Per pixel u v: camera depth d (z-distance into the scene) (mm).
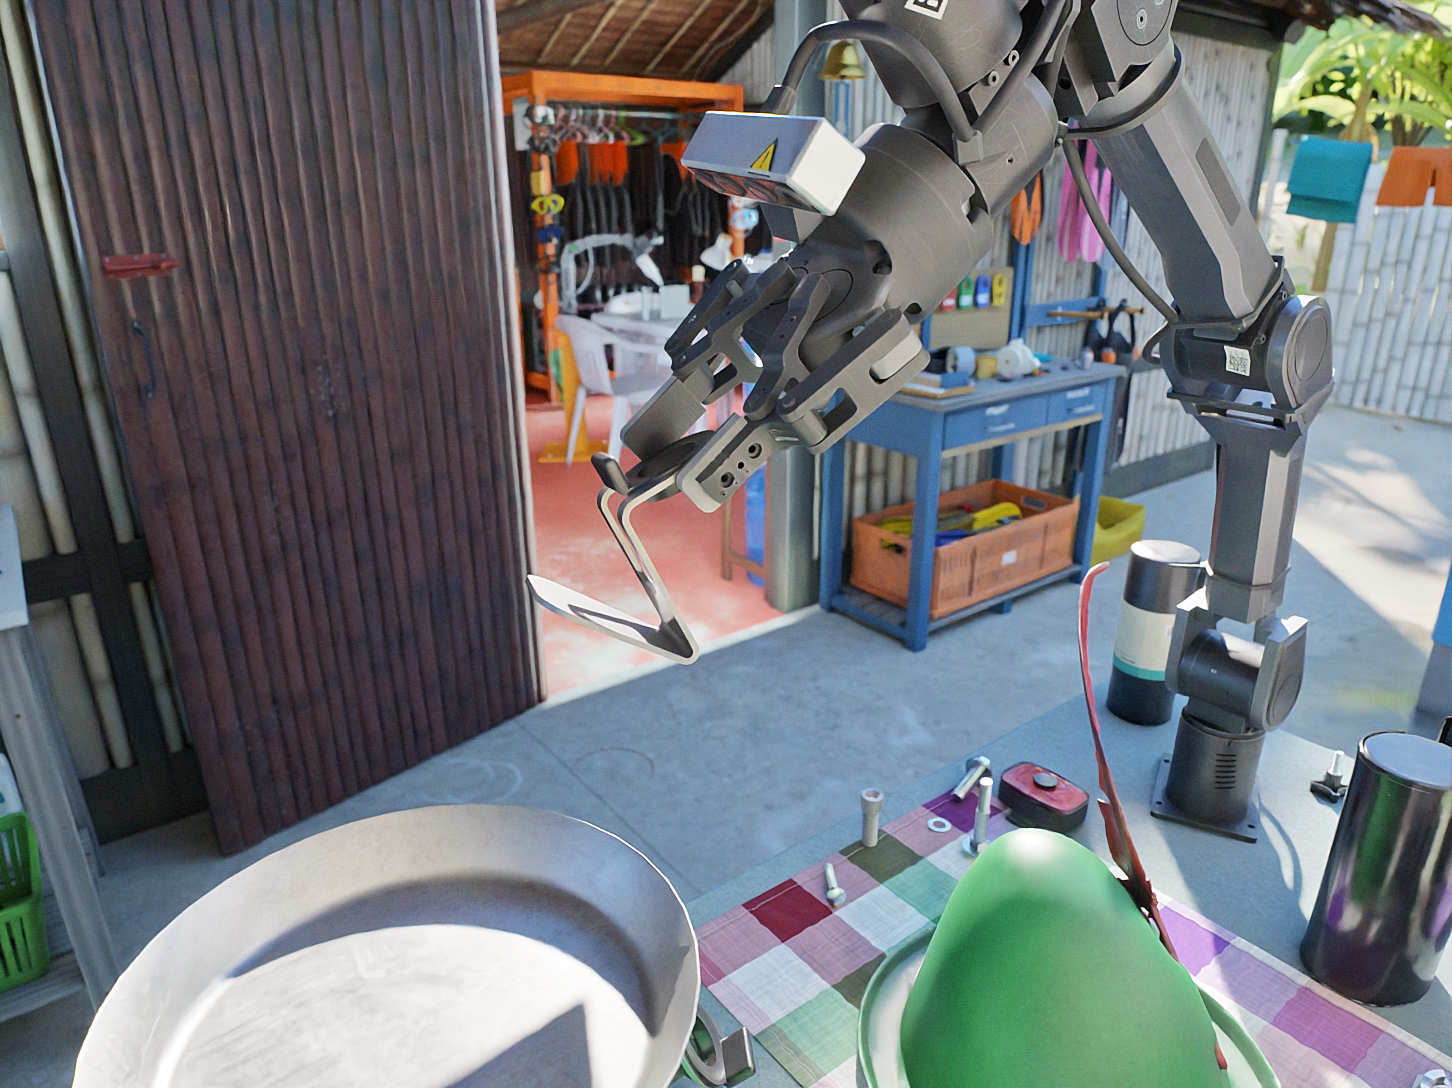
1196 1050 482
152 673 2006
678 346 436
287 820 2075
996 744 879
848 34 352
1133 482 4315
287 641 1980
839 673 2766
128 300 1610
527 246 6713
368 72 1836
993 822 768
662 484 378
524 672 2520
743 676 2752
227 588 1860
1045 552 3214
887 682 2713
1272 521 658
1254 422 628
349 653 2107
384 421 2041
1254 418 632
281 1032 327
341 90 1804
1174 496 4344
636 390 4661
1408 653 2849
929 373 3001
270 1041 324
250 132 1701
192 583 1803
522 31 6065
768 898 687
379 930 374
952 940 532
